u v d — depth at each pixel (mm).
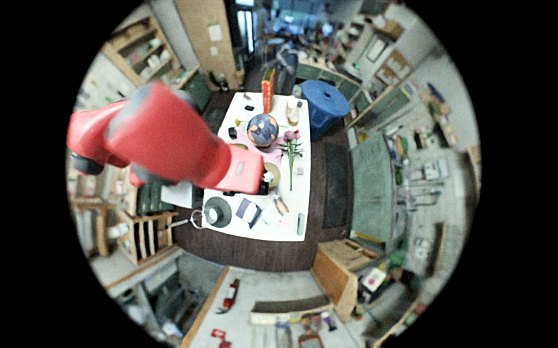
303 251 1301
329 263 854
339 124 1949
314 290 731
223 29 645
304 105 856
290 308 489
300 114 821
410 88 496
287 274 1121
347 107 968
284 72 1407
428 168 414
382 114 1130
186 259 1045
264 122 481
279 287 835
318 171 1637
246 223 590
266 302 572
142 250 412
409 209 645
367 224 1021
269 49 2437
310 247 1323
